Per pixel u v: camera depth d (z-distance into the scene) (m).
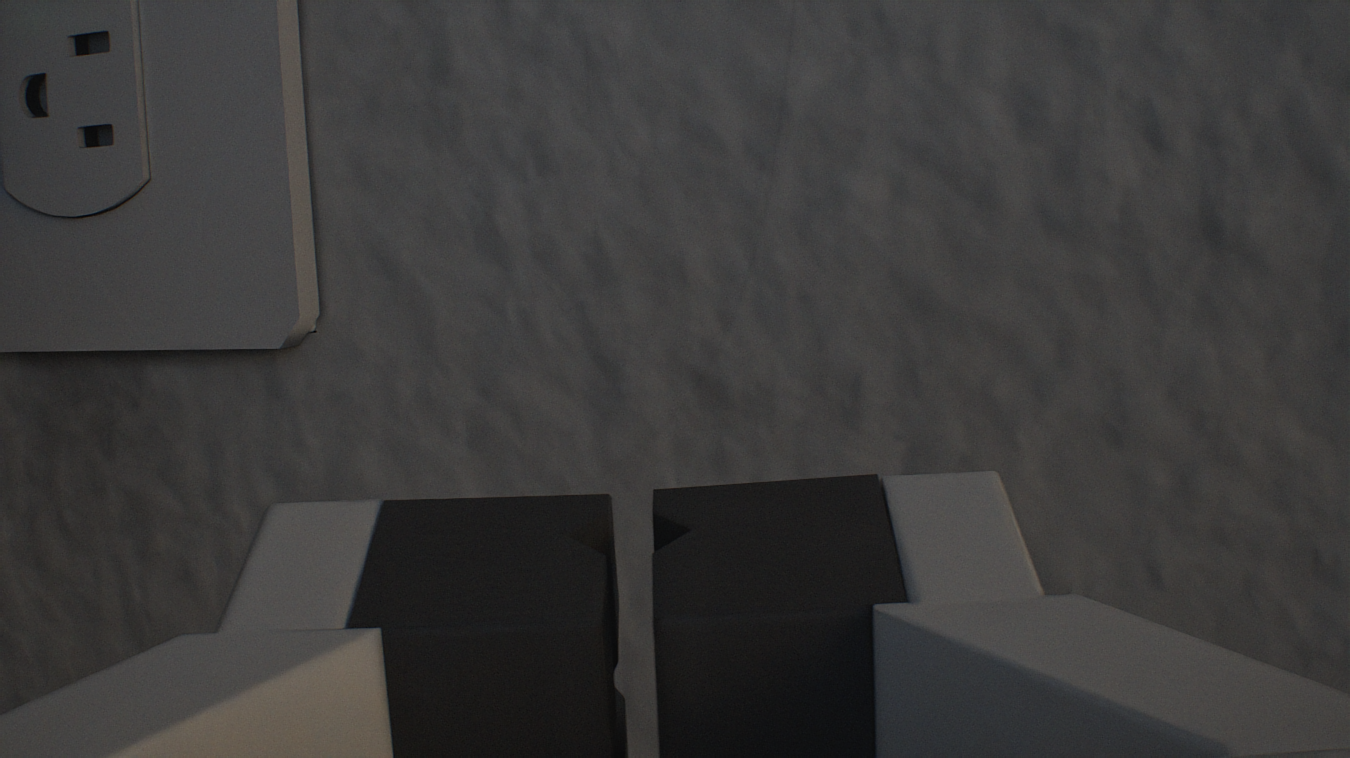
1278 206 0.269
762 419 0.307
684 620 0.095
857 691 0.096
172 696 0.088
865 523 0.103
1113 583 0.285
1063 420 0.286
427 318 0.332
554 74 0.317
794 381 0.304
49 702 0.088
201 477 0.357
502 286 0.325
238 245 0.342
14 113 0.360
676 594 0.097
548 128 0.318
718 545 0.102
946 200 0.290
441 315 0.331
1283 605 0.274
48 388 0.372
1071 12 0.279
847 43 0.295
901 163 0.293
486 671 0.096
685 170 0.309
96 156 0.352
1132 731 0.082
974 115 0.287
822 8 0.296
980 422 0.292
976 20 0.286
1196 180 0.274
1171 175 0.275
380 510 0.108
